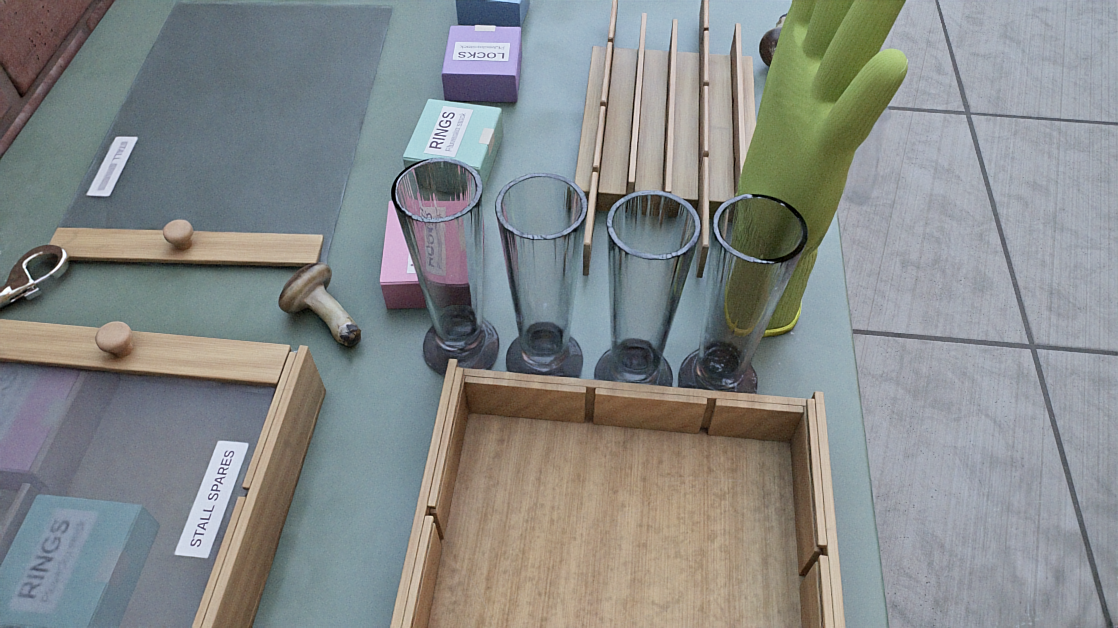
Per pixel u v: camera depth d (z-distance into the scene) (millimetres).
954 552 1226
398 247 527
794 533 439
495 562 429
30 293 526
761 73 672
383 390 496
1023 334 1460
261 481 411
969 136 1761
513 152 617
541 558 431
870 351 1437
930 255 1566
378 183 598
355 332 502
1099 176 1689
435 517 414
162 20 713
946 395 1385
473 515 444
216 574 384
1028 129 1772
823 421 431
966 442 1334
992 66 1898
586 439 471
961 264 1553
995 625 1164
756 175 454
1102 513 1262
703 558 431
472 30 661
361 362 507
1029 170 1698
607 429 475
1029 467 1308
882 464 1310
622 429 475
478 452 466
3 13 632
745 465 462
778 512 446
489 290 540
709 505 448
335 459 469
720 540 436
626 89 631
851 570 432
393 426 482
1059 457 1319
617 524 442
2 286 526
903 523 1253
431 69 674
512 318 527
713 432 470
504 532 439
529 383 454
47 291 539
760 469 460
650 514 445
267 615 418
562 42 695
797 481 445
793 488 452
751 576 425
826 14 377
